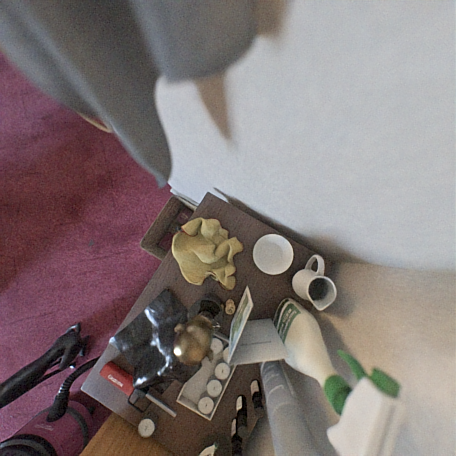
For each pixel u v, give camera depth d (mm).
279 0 81
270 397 250
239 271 413
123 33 102
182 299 401
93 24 81
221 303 373
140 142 130
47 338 925
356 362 182
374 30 74
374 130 111
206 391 369
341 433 156
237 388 376
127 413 365
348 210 212
